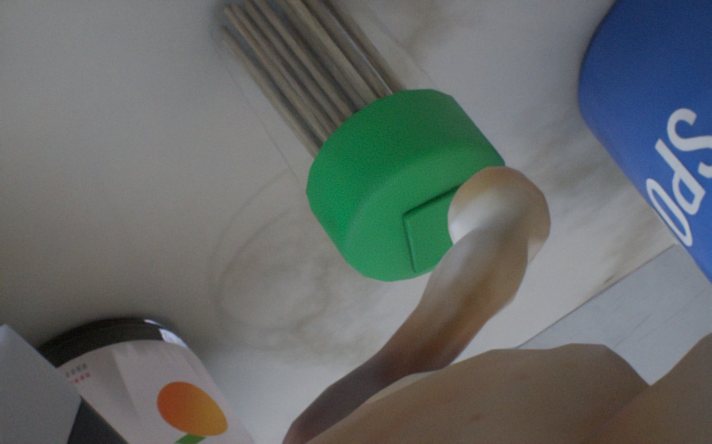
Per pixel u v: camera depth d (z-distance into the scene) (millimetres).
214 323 447
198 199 409
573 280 523
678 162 411
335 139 327
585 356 96
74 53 356
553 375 94
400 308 486
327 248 449
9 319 406
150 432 392
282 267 445
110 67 364
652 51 420
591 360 96
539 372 94
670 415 78
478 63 424
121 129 379
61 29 349
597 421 89
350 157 323
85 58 358
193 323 443
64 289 408
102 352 410
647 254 534
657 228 526
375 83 345
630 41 426
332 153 326
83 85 363
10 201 378
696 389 79
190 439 393
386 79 354
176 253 419
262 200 421
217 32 372
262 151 408
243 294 445
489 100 437
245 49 380
